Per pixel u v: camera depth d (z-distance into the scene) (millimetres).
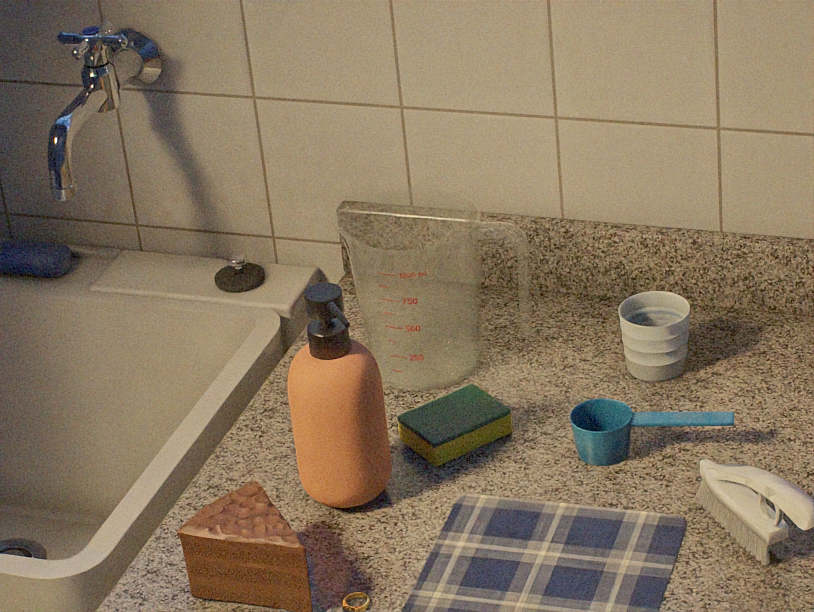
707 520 1773
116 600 1754
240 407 2052
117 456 2282
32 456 2321
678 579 1711
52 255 2241
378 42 2062
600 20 1975
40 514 2349
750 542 1726
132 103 2190
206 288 2189
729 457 1845
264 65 2117
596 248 2066
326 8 2063
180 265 2235
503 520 1796
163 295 2189
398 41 2055
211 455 1921
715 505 1761
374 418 1788
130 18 2142
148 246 2271
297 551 1684
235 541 1700
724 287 2041
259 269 2192
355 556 1775
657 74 1982
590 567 1732
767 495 1680
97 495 2315
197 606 1737
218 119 2165
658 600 1689
